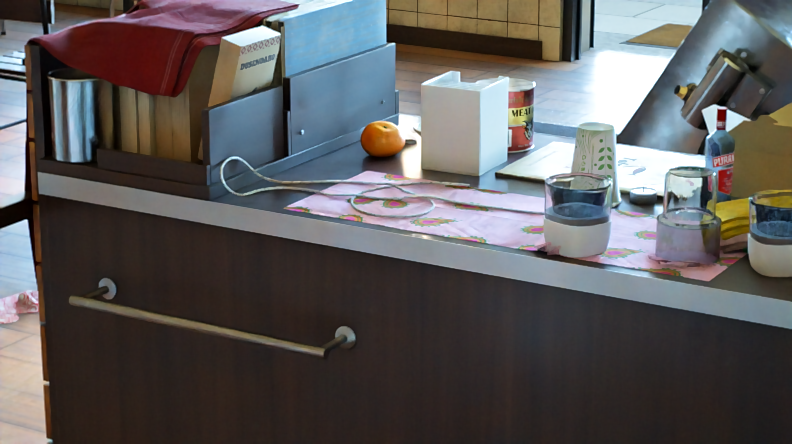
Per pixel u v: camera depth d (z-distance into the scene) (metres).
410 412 2.738
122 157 2.882
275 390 2.853
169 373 2.951
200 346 2.906
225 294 2.856
